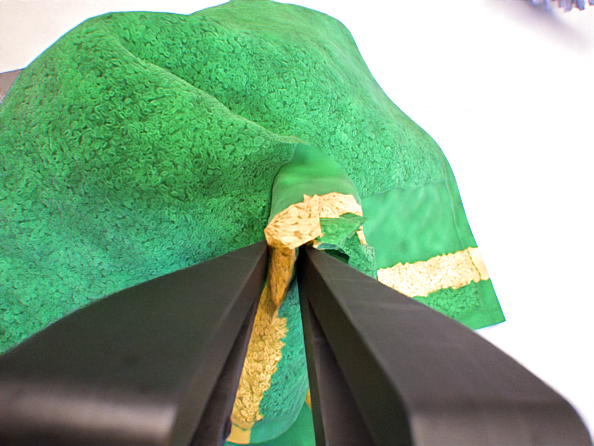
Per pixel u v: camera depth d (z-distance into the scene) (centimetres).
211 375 5.3
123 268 12.9
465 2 24.8
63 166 11.7
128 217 11.9
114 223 12.1
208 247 13.0
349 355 6.0
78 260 13.0
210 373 5.2
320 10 23.3
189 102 11.3
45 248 12.9
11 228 12.7
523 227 20.4
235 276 7.5
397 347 5.2
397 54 22.9
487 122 22.2
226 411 7.4
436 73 22.8
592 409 17.9
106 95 11.0
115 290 13.4
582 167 22.0
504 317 18.4
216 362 5.5
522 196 21.0
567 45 24.7
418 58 23.0
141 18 12.2
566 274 19.9
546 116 22.8
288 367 11.8
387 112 17.3
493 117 22.3
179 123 11.1
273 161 12.5
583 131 22.8
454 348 5.3
